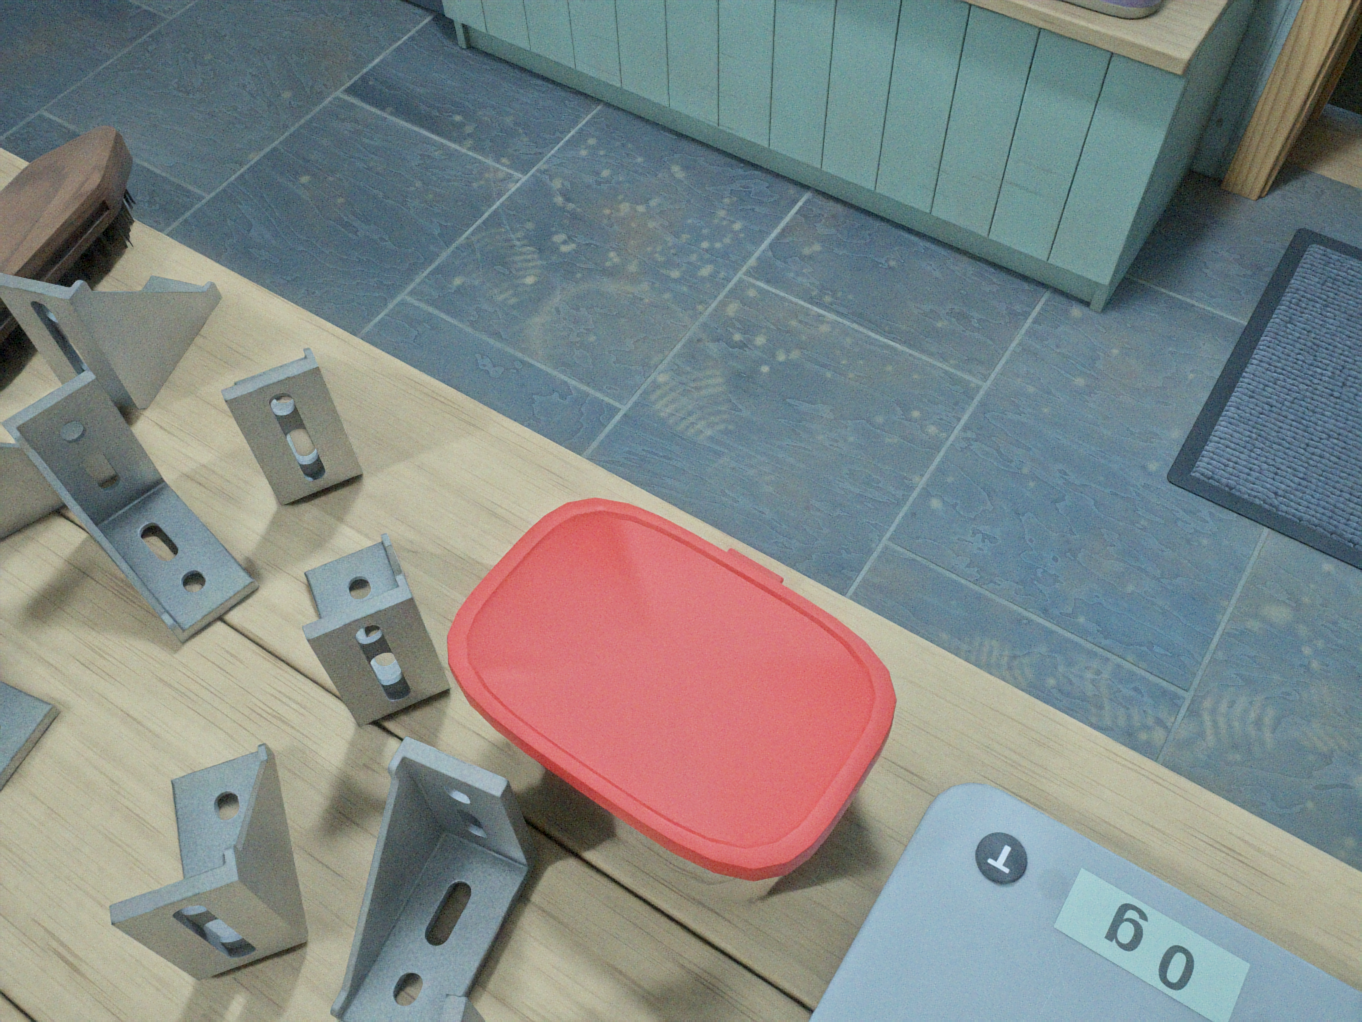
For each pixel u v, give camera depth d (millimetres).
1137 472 1608
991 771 463
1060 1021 397
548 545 442
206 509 538
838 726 401
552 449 553
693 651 417
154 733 479
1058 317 1762
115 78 2115
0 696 483
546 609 428
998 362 1719
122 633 505
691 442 1651
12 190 591
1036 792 459
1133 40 1381
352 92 2080
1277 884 438
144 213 1925
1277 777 1372
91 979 428
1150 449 1628
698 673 413
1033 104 1551
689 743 399
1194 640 1469
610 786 390
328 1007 421
